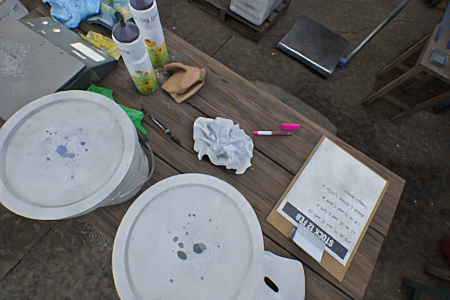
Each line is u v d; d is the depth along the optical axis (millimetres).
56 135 339
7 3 1363
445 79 1203
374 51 1896
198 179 331
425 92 1789
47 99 353
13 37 534
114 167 330
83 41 609
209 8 1868
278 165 574
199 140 554
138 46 445
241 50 1763
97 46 613
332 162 585
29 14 668
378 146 1572
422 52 1273
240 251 306
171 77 628
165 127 580
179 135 576
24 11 1484
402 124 1658
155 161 546
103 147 339
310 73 1747
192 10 1866
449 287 1287
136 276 284
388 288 1254
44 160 324
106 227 485
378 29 1418
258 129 604
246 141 540
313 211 535
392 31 2005
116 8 649
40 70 510
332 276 493
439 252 1352
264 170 564
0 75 496
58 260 1154
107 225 487
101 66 571
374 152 1552
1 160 316
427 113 1716
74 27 666
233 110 617
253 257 300
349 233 524
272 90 1655
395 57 1894
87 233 1210
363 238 528
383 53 1898
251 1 1533
